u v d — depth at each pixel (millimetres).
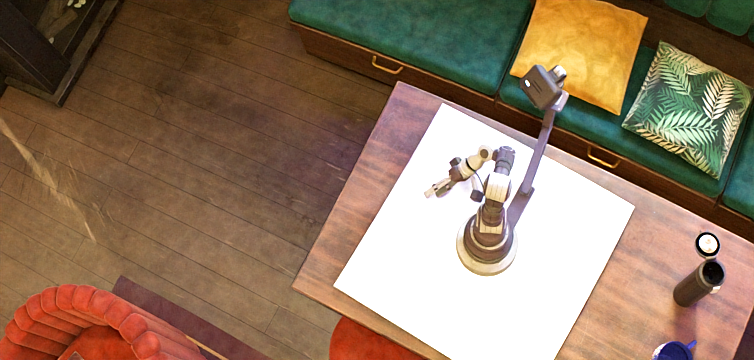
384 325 2073
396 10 2551
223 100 3262
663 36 2206
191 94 3330
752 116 1971
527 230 1946
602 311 1828
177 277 3168
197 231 3177
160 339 2360
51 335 2748
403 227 2095
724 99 1927
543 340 1869
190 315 3103
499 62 2362
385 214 2124
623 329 1794
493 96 2426
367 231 2135
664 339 1740
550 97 1583
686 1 2006
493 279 1960
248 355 2970
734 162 1995
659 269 1781
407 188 2113
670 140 2011
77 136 3516
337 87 3065
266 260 3031
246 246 3078
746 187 1935
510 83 2332
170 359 2342
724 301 1685
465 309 1975
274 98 3168
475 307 1965
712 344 1679
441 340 1985
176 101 3352
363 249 2129
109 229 3343
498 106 2437
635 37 2111
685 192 2109
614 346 1795
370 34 2573
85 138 3497
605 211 1863
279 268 3002
